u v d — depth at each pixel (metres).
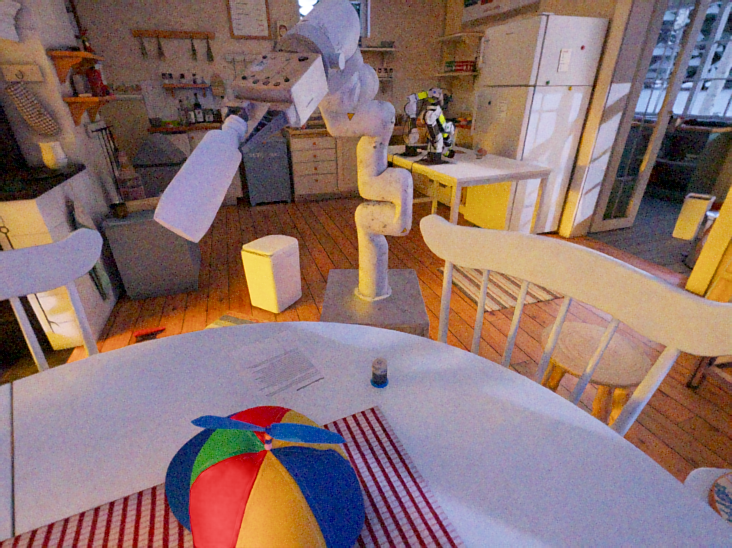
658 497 0.438
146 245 2.191
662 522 0.413
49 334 1.831
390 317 1.109
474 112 3.103
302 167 4.047
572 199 3.103
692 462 1.290
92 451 0.500
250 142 0.382
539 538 0.399
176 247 2.253
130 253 2.181
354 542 0.371
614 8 2.557
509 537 0.400
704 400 1.544
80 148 2.135
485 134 3.098
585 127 2.907
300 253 2.958
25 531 0.410
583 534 0.402
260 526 0.317
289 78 0.409
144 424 0.540
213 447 0.378
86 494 0.447
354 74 0.558
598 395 1.081
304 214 3.877
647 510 0.425
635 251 2.942
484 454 0.491
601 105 2.735
